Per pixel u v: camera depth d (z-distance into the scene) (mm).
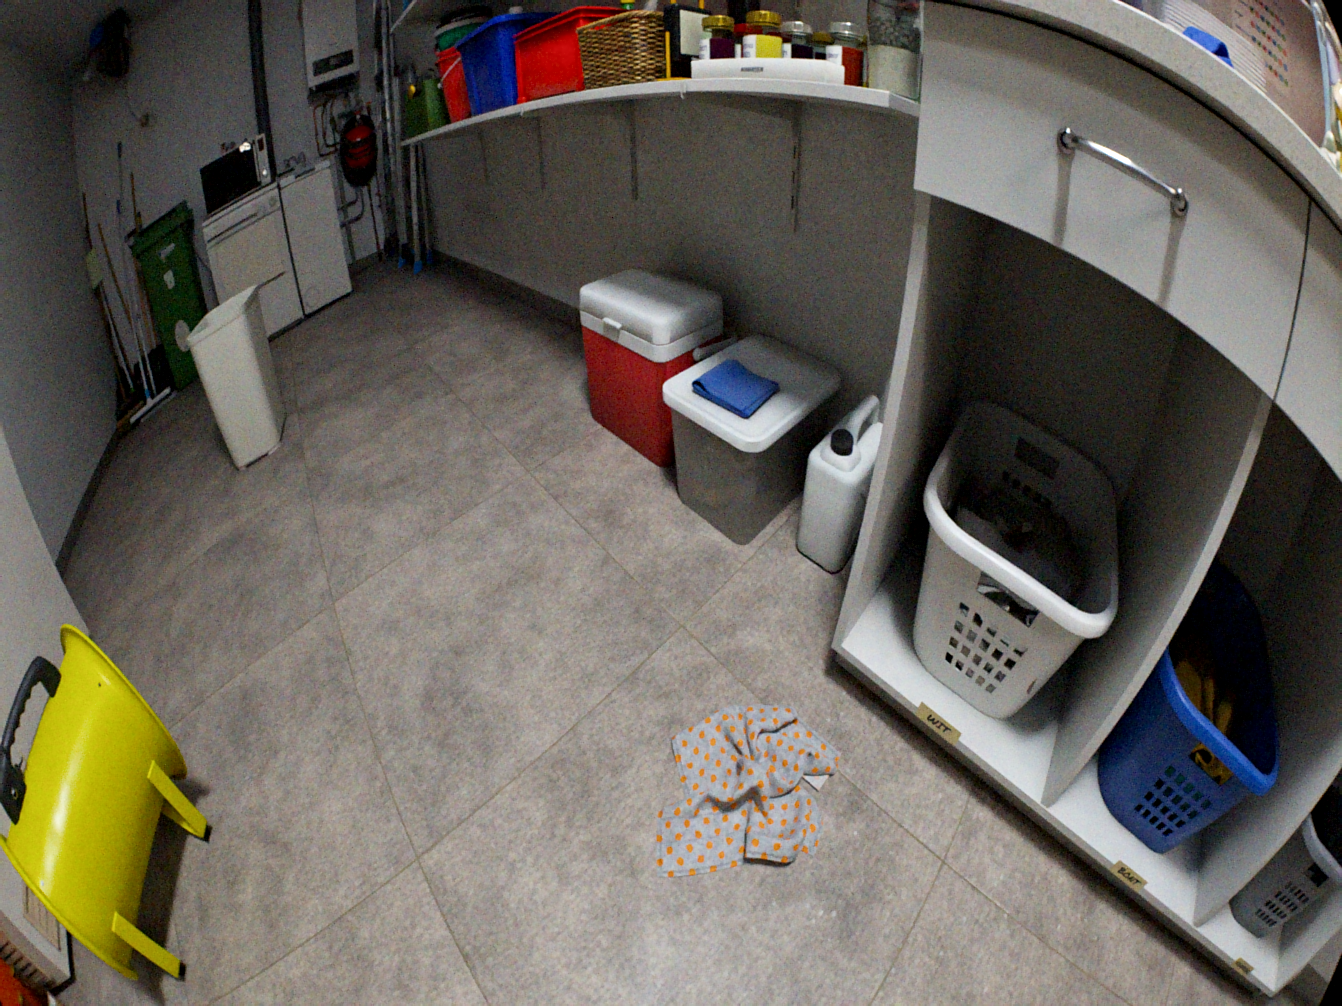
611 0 1180
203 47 1643
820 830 654
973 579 577
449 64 1465
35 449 795
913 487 800
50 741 223
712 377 1049
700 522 1159
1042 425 762
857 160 893
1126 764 440
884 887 581
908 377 549
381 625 951
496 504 1229
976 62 311
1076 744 484
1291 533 285
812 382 1089
